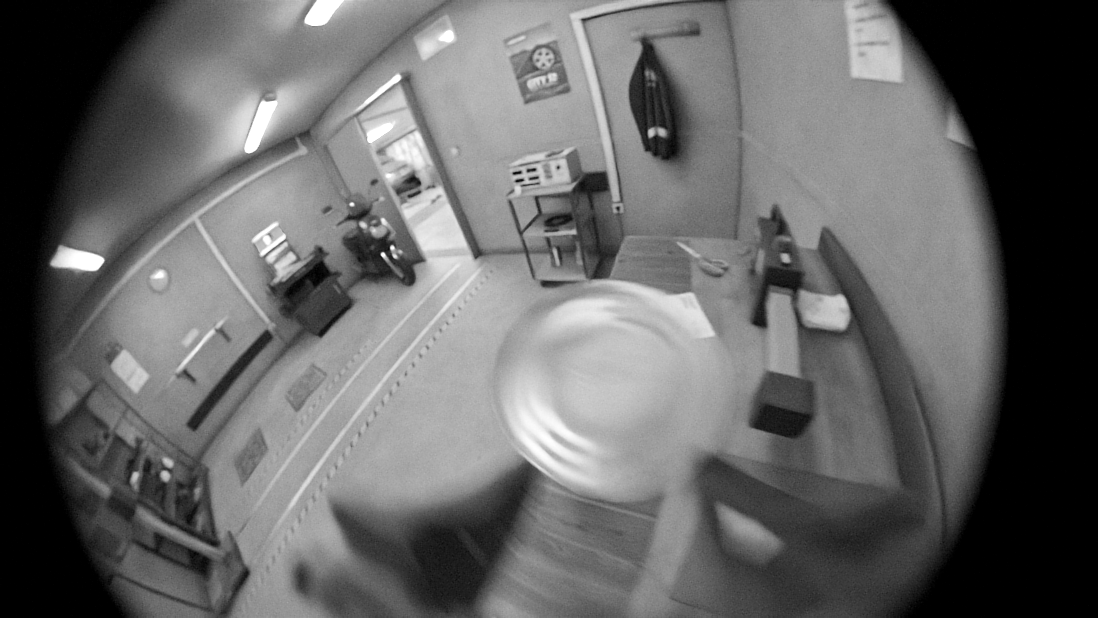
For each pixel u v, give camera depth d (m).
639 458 0.075
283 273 2.751
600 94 1.577
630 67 1.361
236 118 1.329
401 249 3.847
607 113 1.683
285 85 1.427
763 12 0.432
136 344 1.420
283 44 0.899
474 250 3.269
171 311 1.842
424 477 1.413
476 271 3.065
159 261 1.623
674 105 1.419
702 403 0.074
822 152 0.444
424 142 2.386
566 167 1.667
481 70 1.771
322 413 2.073
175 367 1.904
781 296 0.376
